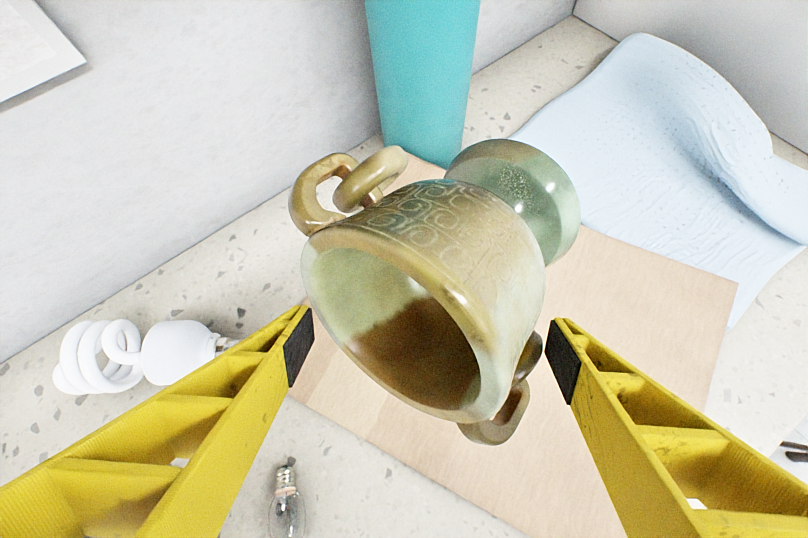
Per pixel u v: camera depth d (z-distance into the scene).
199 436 0.072
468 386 0.095
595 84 0.351
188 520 0.054
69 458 0.057
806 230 0.267
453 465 0.228
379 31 0.208
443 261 0.069
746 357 0.252
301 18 0.233
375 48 0.223
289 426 0.251
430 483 0.232
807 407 0.237
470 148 0.121
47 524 0.057
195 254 0.311
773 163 0.302
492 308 0.071
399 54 0.213
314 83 0.273
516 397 0.108
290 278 0.296
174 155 0.248
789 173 0.302
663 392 0.073
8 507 0.052
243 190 0.306
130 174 0.239
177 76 0.214
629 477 0.063
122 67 0.195
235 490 0.068
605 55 0.378
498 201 0.089
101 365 0.276
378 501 0.230
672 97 0.306
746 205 0.278
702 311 0.257
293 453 0.244
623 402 0.079
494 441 0.097
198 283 0.299
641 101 0.328
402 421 0.244
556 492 0.223
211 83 0.229
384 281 0.124
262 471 0.241
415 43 0.204
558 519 0.217
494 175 0.113
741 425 0.235
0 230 0.216
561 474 0.227
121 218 0.257
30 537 0.055
